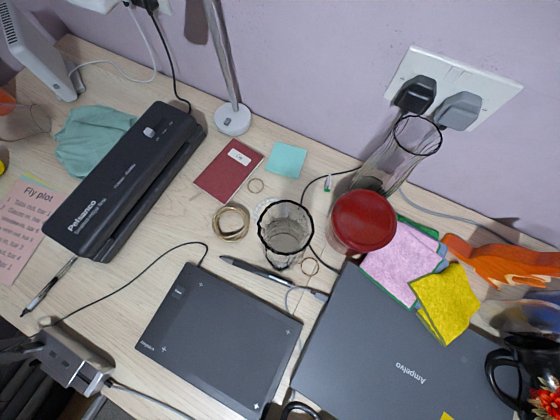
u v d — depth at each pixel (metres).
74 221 0.402
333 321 0.393
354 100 0.420
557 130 0.304
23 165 0.523
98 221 0.402
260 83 0.499
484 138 0.362
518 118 0.315
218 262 0.451
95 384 0.357
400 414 0.350
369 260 0.423
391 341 0.384
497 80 0.282
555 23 0.226
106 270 0.445
